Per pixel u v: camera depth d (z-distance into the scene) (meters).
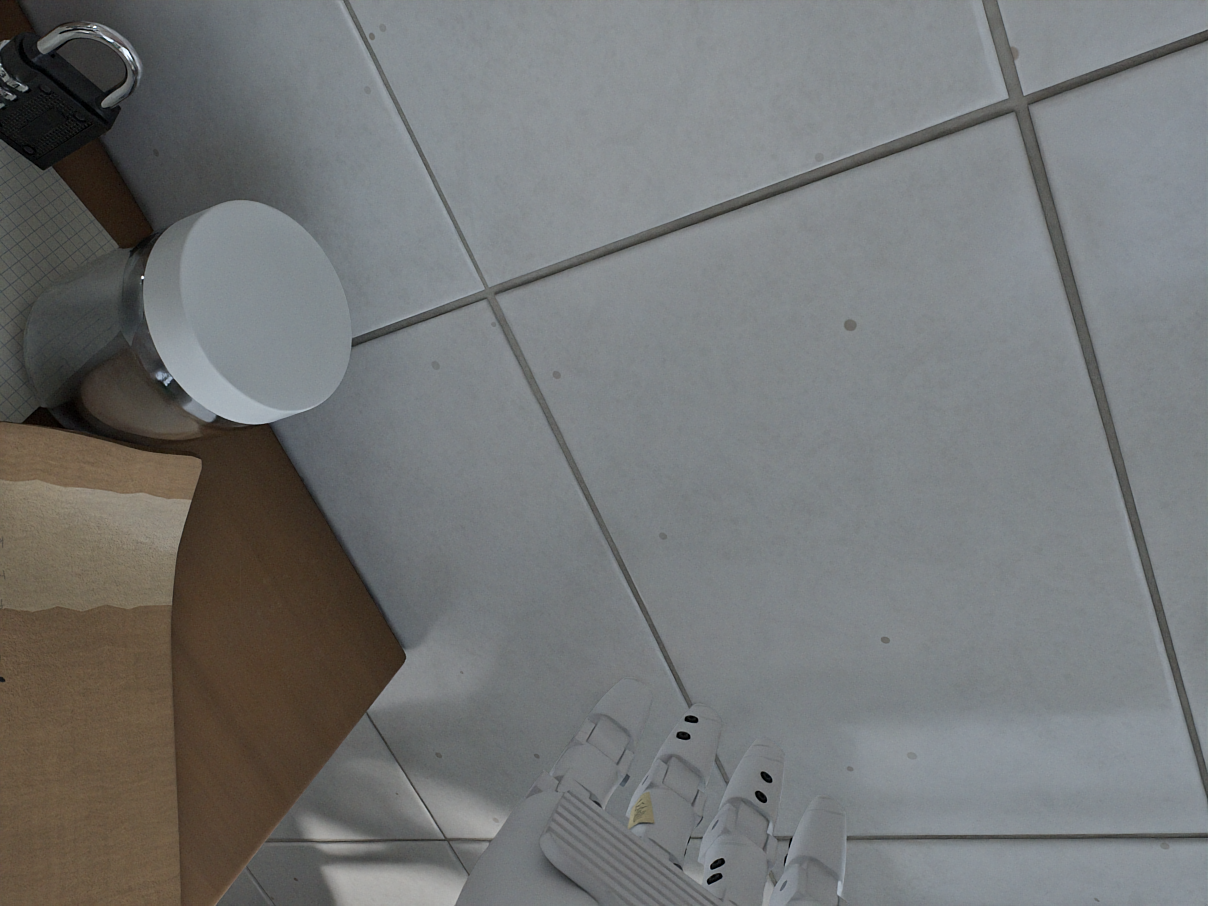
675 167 0.348
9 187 0.392
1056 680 0.391
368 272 0.420
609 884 0.142
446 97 0.368
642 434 0.407
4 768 0.343
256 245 0.359
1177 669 0.371
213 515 0.441
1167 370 0.320
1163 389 0.323
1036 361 0.334
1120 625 0.369
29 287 0.390
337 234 0.416
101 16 0.407
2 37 0.403
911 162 0.318
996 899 0.459
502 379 0.421
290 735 0.451
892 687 0.422
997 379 0.342
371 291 0.424
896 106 0.312
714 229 0.353
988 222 0.318
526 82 0.353
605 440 0.416
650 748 0.497
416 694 0.545
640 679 0.476
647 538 0.433
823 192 0.333
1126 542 0.353
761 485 0.398
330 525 0.505
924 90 0.307
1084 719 0.395
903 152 0.318
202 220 0.340
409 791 0.594
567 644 0.483
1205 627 0.358
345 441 0.472
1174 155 0.290
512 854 0.152
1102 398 0.334
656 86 0.337
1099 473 0.344
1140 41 0.280
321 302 0.382
